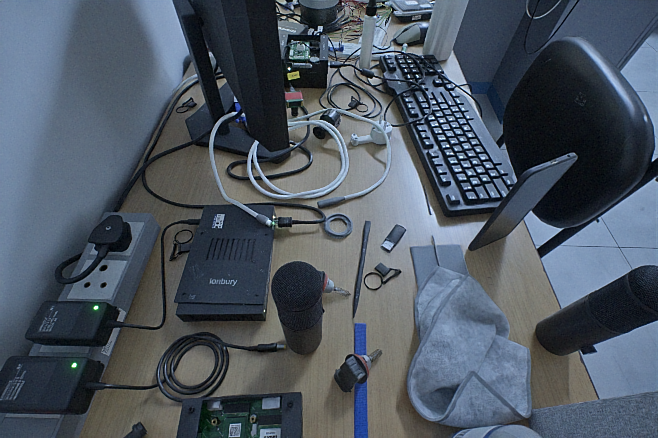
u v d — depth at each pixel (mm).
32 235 364
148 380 349
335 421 331
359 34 825
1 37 324
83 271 366
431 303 375
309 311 257
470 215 493
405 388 350
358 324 389
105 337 329
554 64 676
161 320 387
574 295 1224
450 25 693
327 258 442
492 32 1705
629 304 270
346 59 734
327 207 495
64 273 410
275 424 289
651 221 1444
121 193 520
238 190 510
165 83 650
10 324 341
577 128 588
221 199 499
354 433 324
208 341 374
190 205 483
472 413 320
